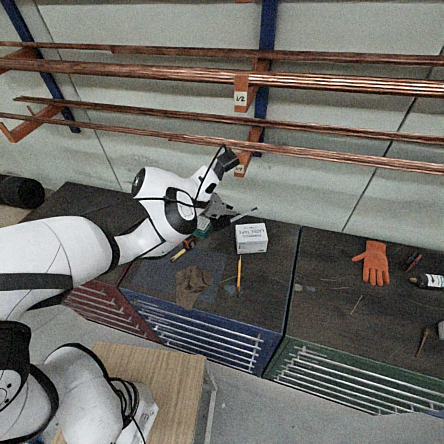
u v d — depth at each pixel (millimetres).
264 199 1134
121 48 758
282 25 647
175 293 998
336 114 771
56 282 310
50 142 1273
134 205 1327
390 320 890
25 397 375
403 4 557
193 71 622
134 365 897
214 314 945
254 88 587
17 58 765
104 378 567
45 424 420
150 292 1012
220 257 1090
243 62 738
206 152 1029
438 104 677
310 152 705
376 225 1059
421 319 886
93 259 356
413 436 1427
